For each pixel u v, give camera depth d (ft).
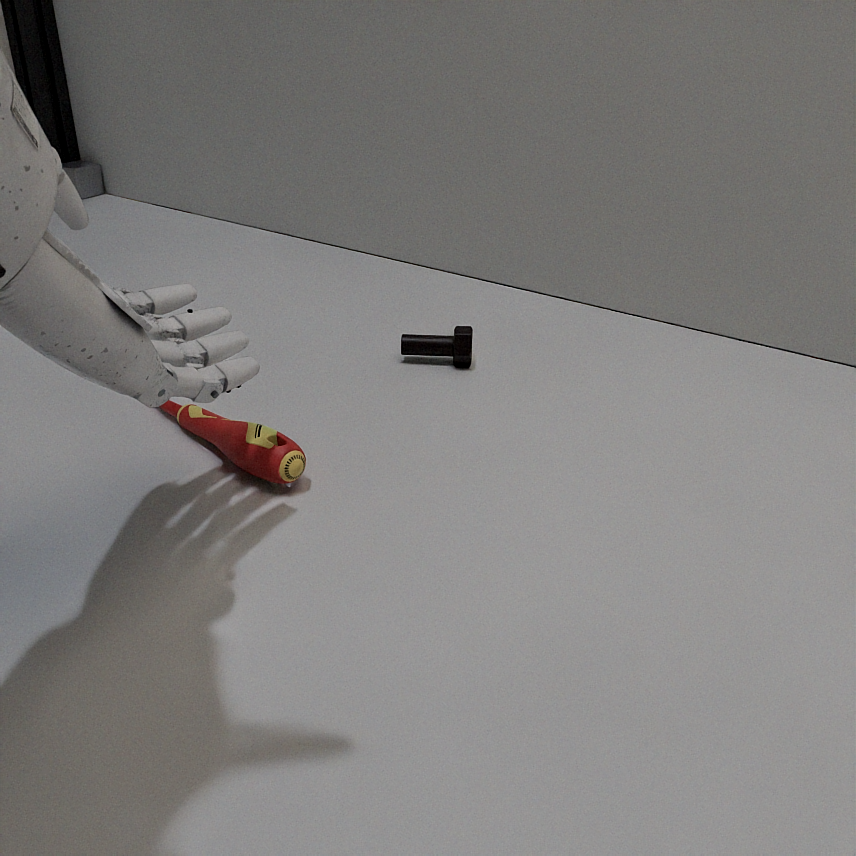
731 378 1.980
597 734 1.072
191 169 3.057
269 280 2.520
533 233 2.389
